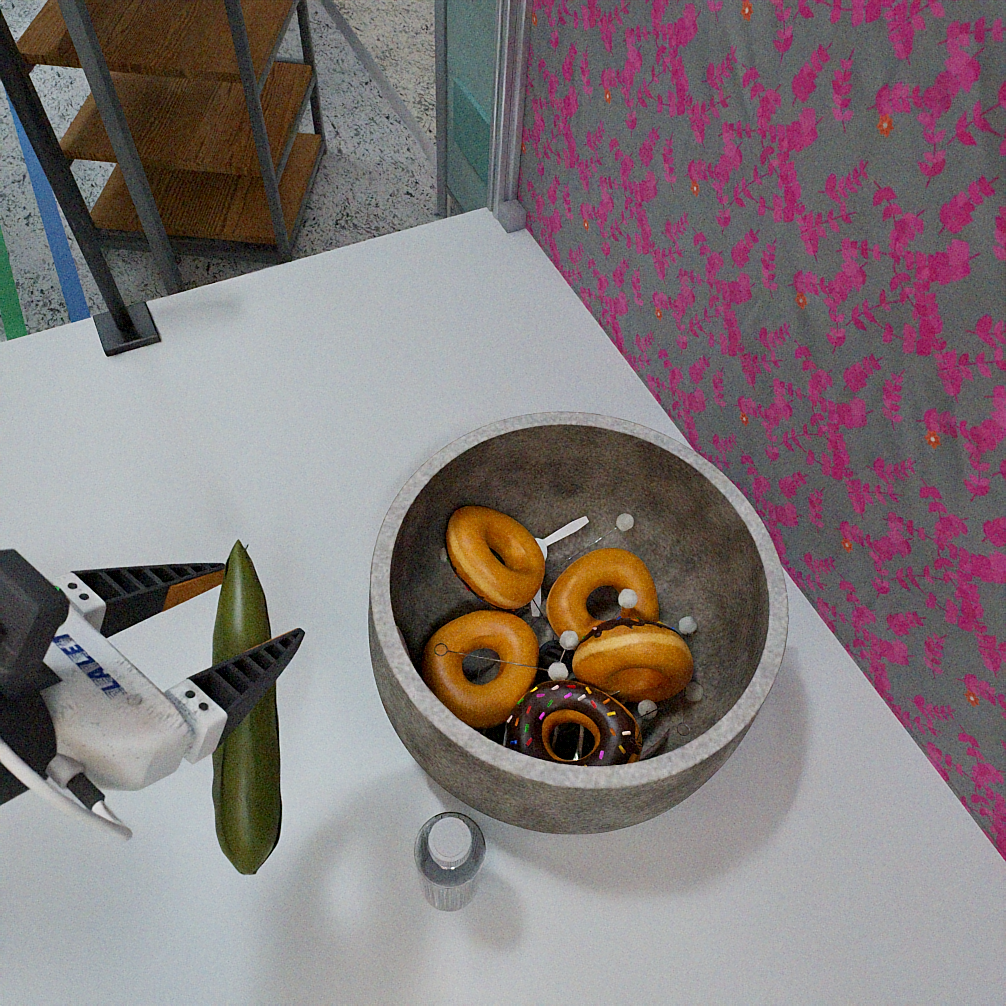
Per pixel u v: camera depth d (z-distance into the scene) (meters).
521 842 0.673
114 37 1.721
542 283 1.030
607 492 0.767
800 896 0.662
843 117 0.567
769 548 0.627
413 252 1.048
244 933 0.627
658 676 0.689
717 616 0.729
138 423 0.880
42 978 0.605
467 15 1.657
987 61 0.465
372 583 0.593
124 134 1.162
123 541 0.803
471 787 0.574
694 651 0.741
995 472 0.557
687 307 0.816
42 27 1.727
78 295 1.968
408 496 0.635
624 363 0.964
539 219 1.040
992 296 0.513
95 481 0.838
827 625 0.793
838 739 0.734
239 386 0.915
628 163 0.819
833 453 0.698
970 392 0.553
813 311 0.659
